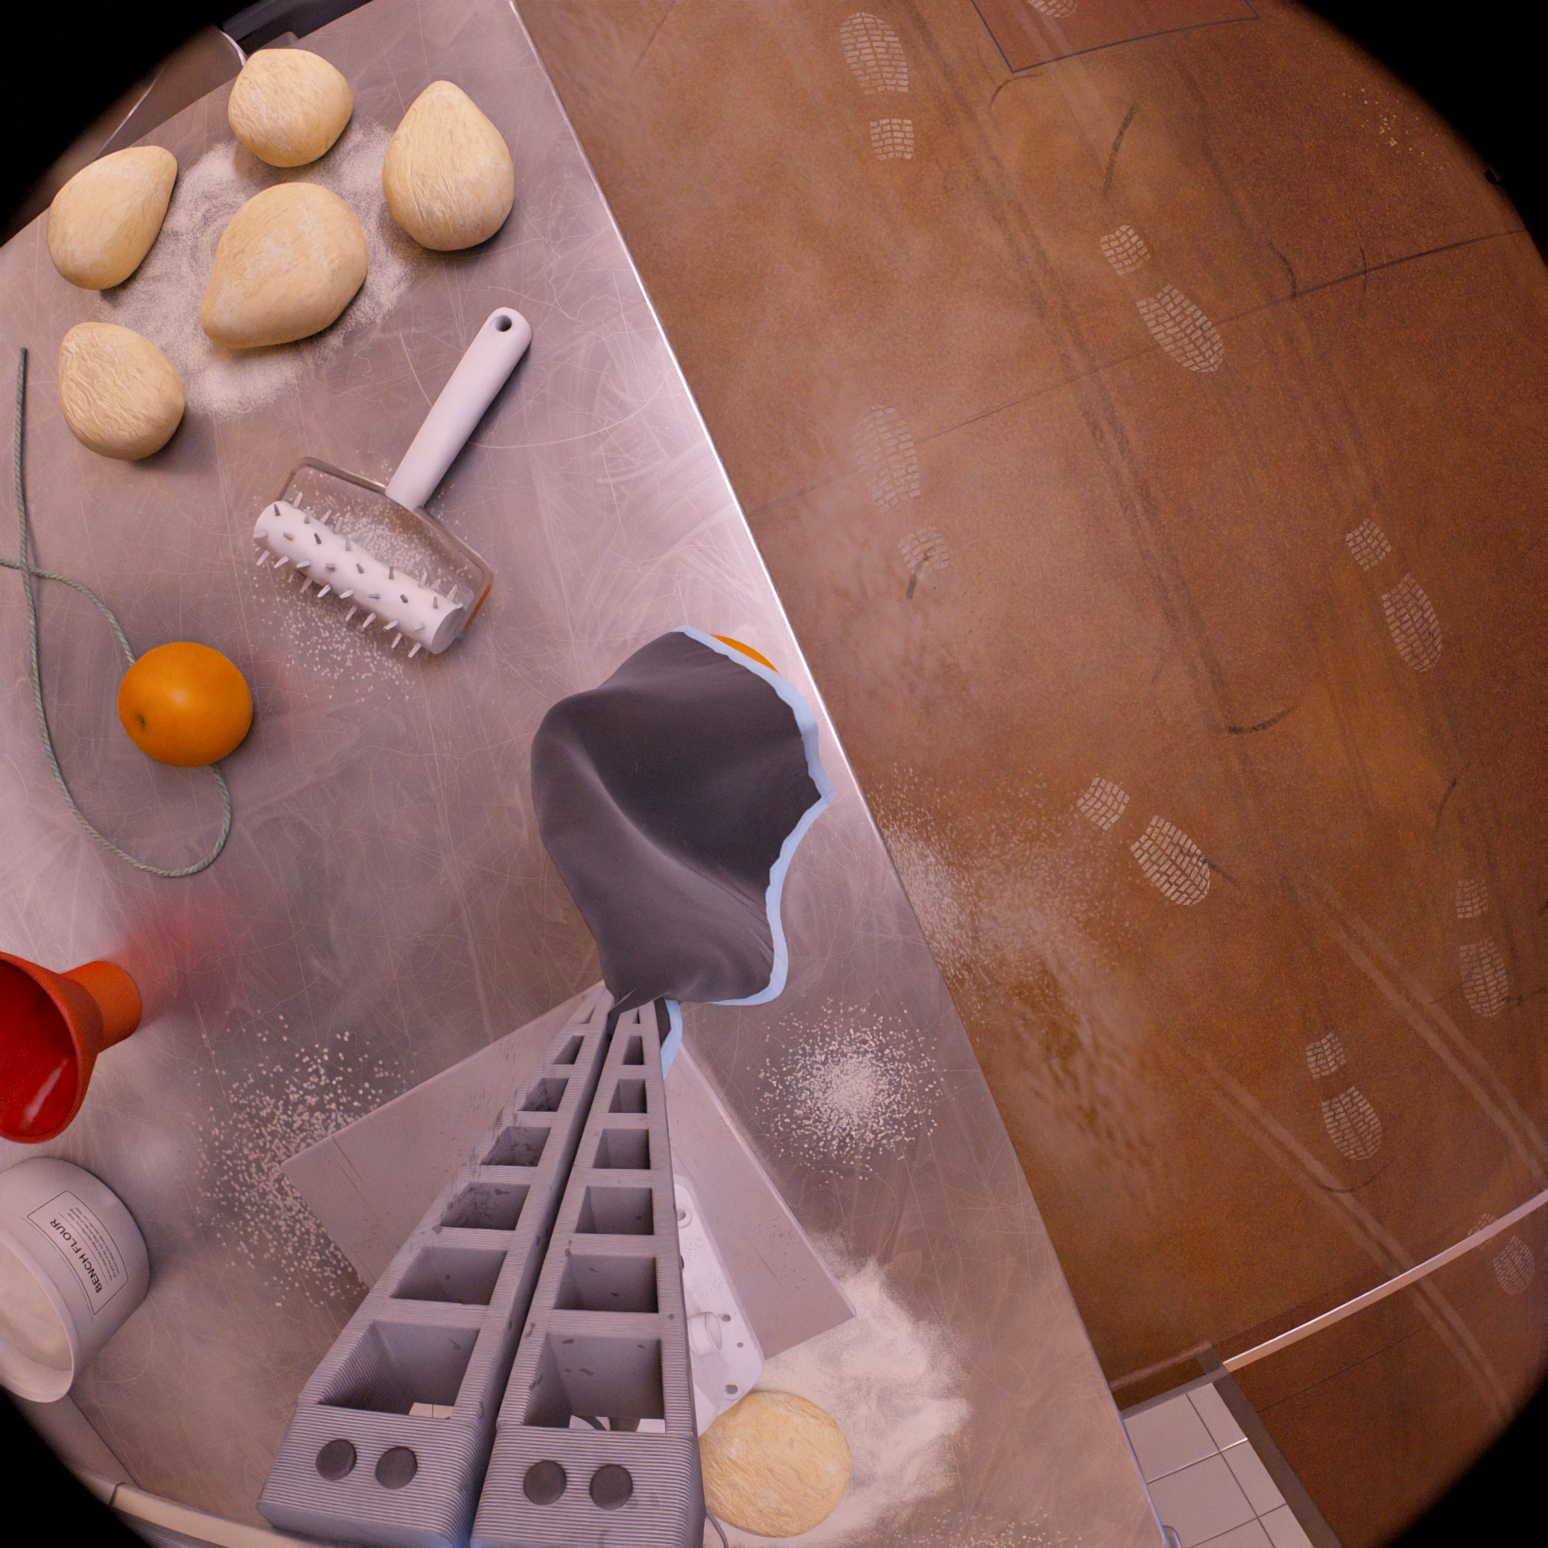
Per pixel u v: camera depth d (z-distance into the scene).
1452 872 1.398
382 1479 0.076
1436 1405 1.533
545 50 1.250
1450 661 1.355
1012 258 1.288
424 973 0.500
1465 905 1.404
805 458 1.328
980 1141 0.509
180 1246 0.524
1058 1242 1.480
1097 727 1.374
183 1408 0.541
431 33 0.435
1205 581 1.345
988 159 1.269
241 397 0.461
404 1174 0.505
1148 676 1.364
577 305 0.455
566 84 1.257
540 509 0.468
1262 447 1.319
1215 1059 1.438
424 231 0.423
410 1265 0.102
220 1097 0.511
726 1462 0.494
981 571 1.347
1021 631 1.357
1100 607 1.352
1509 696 1.361
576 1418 0.341
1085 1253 1.482
